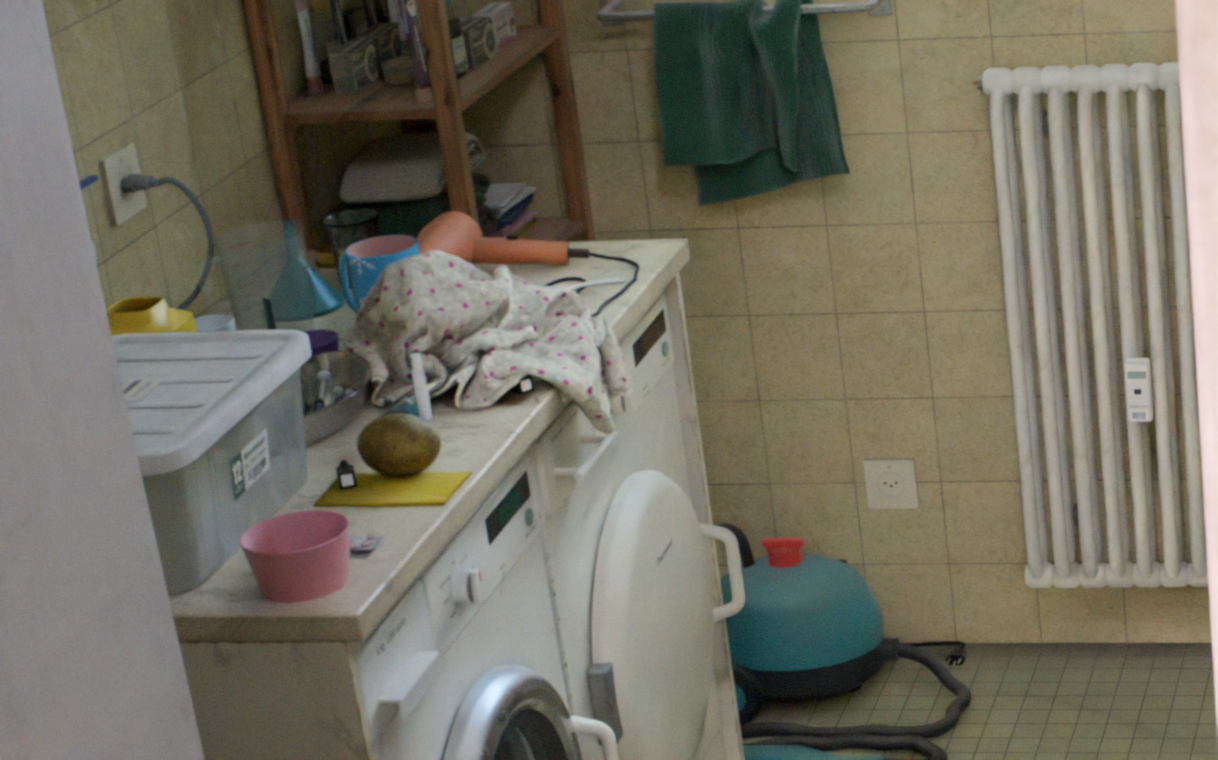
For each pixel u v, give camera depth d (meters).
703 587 4.029
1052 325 4.499
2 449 1.609
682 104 4.370
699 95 4.369
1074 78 4.276
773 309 4.597
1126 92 4.327
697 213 4.542
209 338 3.164
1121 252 4.355
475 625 3.270
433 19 3.906
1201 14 0.510
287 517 2.946
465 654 3.238
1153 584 4.620
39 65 1.658
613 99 4.476
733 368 4.650
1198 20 0.511
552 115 4.499
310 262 4.001
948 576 4.766
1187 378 4.430
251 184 3.966
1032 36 4.355
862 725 4.504
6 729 1.608
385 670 2.997
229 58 3.893
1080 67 4.282
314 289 3.767
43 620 1.655
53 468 1.671
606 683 3.653
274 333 3.160
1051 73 4.280
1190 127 0.520
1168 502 4.523
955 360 4.598
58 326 1.680
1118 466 4.589
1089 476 4.531
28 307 1.642
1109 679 4.655
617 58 4.447
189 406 2.957
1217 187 0.523
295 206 4.049
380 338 3.454
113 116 3.564
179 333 3.183
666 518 3.856
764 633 4.521
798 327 4.606
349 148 4.305
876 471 4.689
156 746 1.803
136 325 3.261
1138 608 4.750
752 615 4.523
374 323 3.439
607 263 3.901
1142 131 4.269
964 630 4.805
